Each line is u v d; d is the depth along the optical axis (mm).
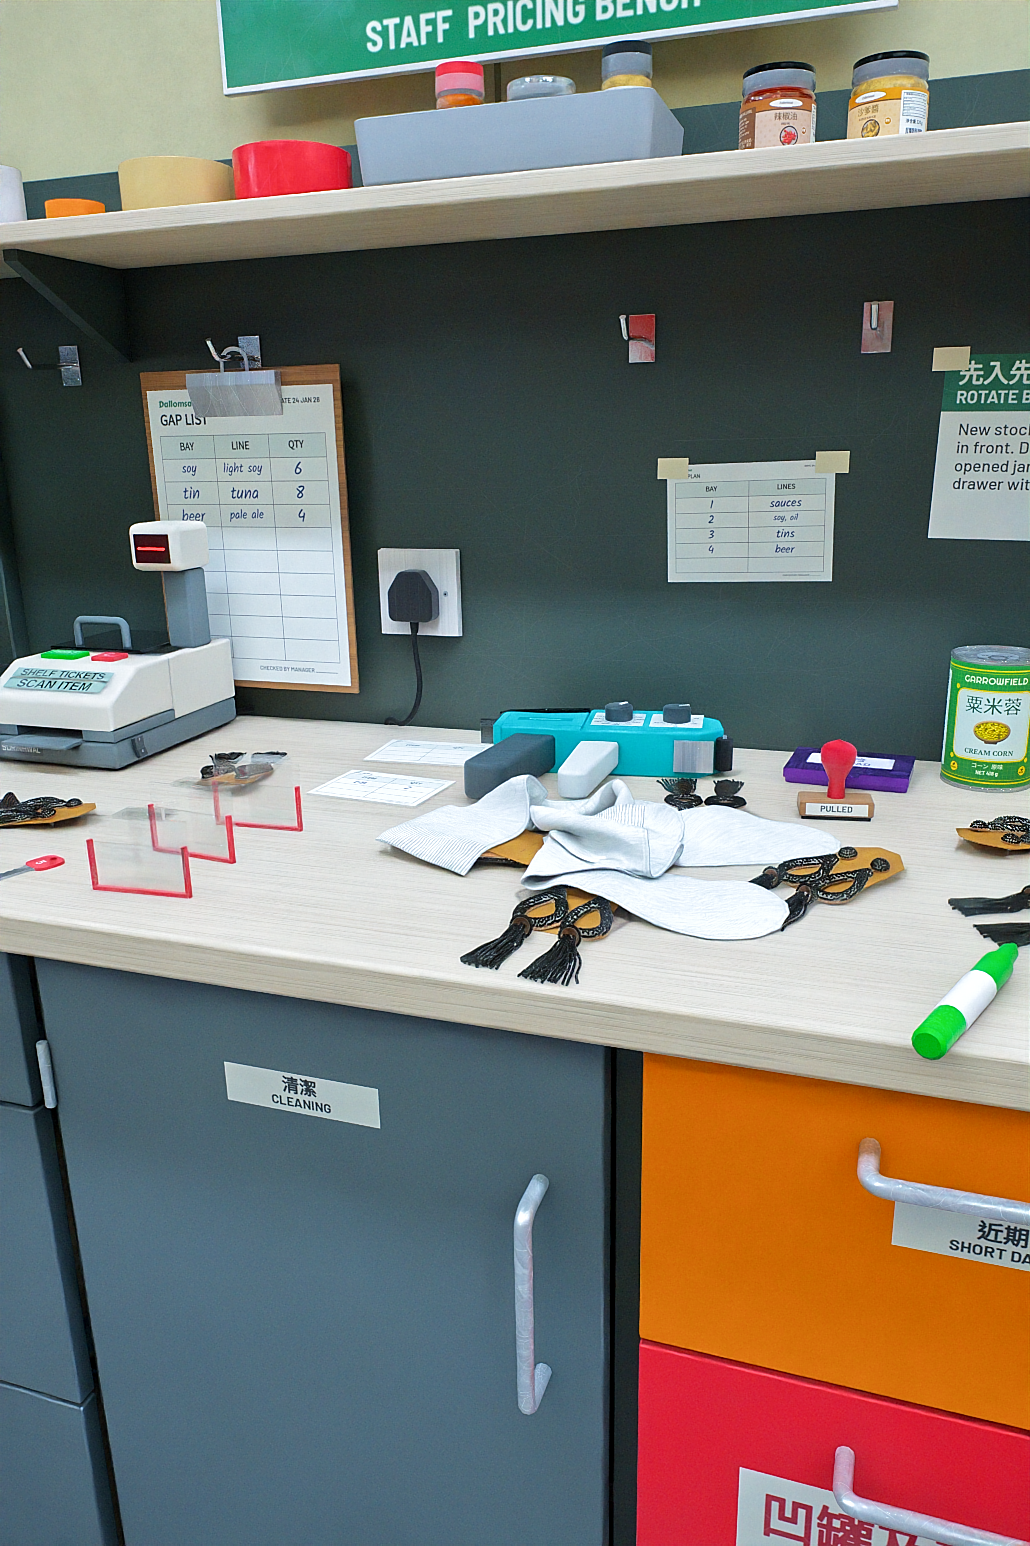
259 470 1132
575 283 1015
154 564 1097
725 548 1035
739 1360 669
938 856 797
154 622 1262
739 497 1019
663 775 990
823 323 959
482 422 1078
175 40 1108
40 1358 883
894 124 821
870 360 955
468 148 863
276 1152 743
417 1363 754
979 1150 584
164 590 1210
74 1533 932
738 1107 622
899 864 755
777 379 982
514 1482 755
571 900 719
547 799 889
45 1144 823
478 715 1164
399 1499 796
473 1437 756
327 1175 734
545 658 1123
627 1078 662
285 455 1119
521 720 1027
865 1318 633
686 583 1057
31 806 917
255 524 1151
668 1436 702
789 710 1059
